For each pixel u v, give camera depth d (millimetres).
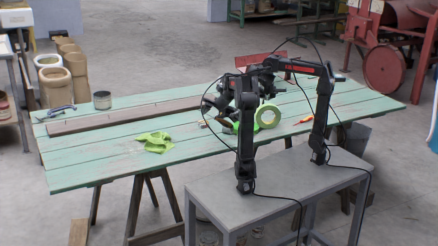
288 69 1785
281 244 2243
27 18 3705
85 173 1771
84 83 4106
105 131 2109
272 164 1891
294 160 1927
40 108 3820
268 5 7457
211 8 7421
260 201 1646
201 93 2584
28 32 5631
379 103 2526
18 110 3218
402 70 4219
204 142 2038
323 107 1783
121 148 1964
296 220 2596
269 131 2161
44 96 3170
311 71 1746
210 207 1604
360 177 1872
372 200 2879
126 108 2359
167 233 2092
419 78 4356
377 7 4504
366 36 4635
